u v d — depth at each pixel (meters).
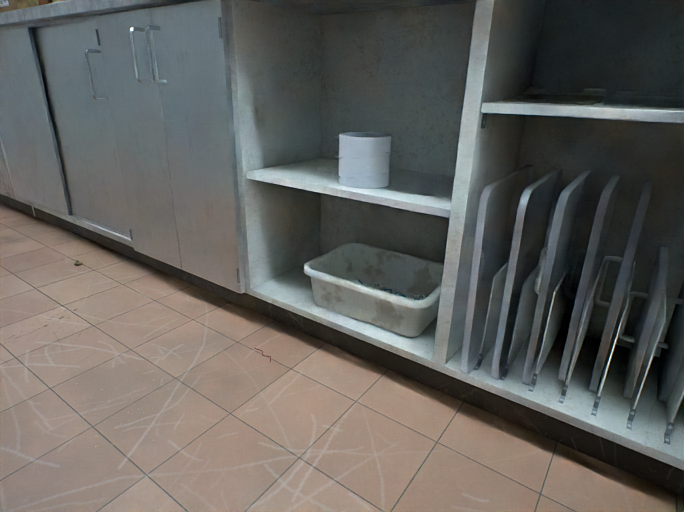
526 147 1.008
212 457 0.836
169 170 1.283
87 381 1.038
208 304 1.405
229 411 0.953
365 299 1.053
